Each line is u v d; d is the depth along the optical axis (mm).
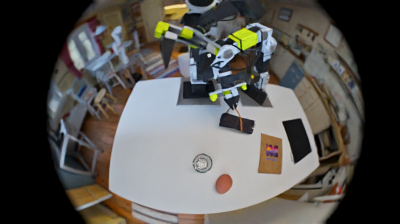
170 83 554
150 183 281
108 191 579
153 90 521
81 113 850
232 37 233
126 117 419
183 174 317
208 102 480
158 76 1682
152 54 2278
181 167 331
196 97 489
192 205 255
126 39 2319
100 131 1011
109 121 1129
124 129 384
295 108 526
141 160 324
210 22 130
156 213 613
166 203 248
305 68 1201
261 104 487
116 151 321
